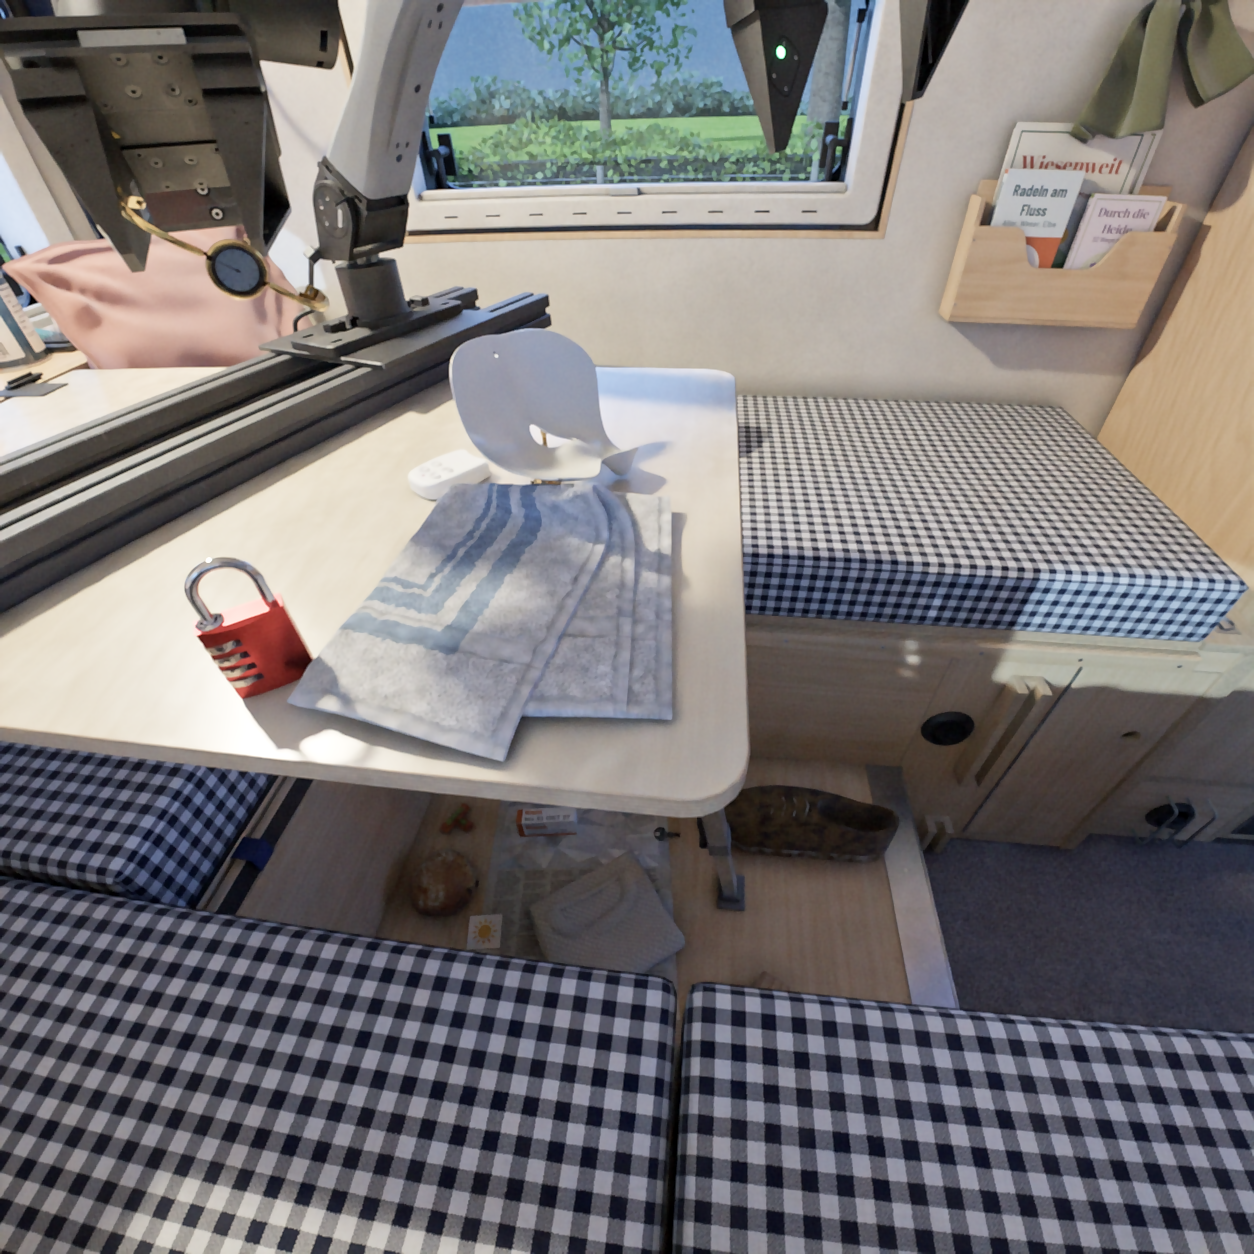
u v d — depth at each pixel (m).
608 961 0.803
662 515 0.403
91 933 0.438
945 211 0.977
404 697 0.279
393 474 0.480
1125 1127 0.335
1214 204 0.906
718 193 1.019
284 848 0.659
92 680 0.312
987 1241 0.301
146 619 0.350
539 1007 0.399
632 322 1.166
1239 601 0.844
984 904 1.110
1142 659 0.807
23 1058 0.375
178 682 0.310
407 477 0.475
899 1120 0.345
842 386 1.198
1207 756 1.006
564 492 0.357
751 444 1.032
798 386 1.210
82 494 0.389
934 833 1.140
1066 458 0.975
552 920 0.844
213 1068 0.372
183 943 0.433
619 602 0.333
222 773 0.588
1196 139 0.857
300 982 0.412
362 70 0.444
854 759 1.071
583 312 1.165
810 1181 0.326
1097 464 0.959
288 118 0.988
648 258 1.086
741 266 1.076
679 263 1.085
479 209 1.064
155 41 0.230
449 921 0.888
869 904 0.888
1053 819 1.125
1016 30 0.802
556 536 0.377
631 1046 0.381
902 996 0.793
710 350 1.184
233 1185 0.328
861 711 0.981
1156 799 1.105
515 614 0.322
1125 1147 0.328
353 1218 0.318
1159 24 0.733
